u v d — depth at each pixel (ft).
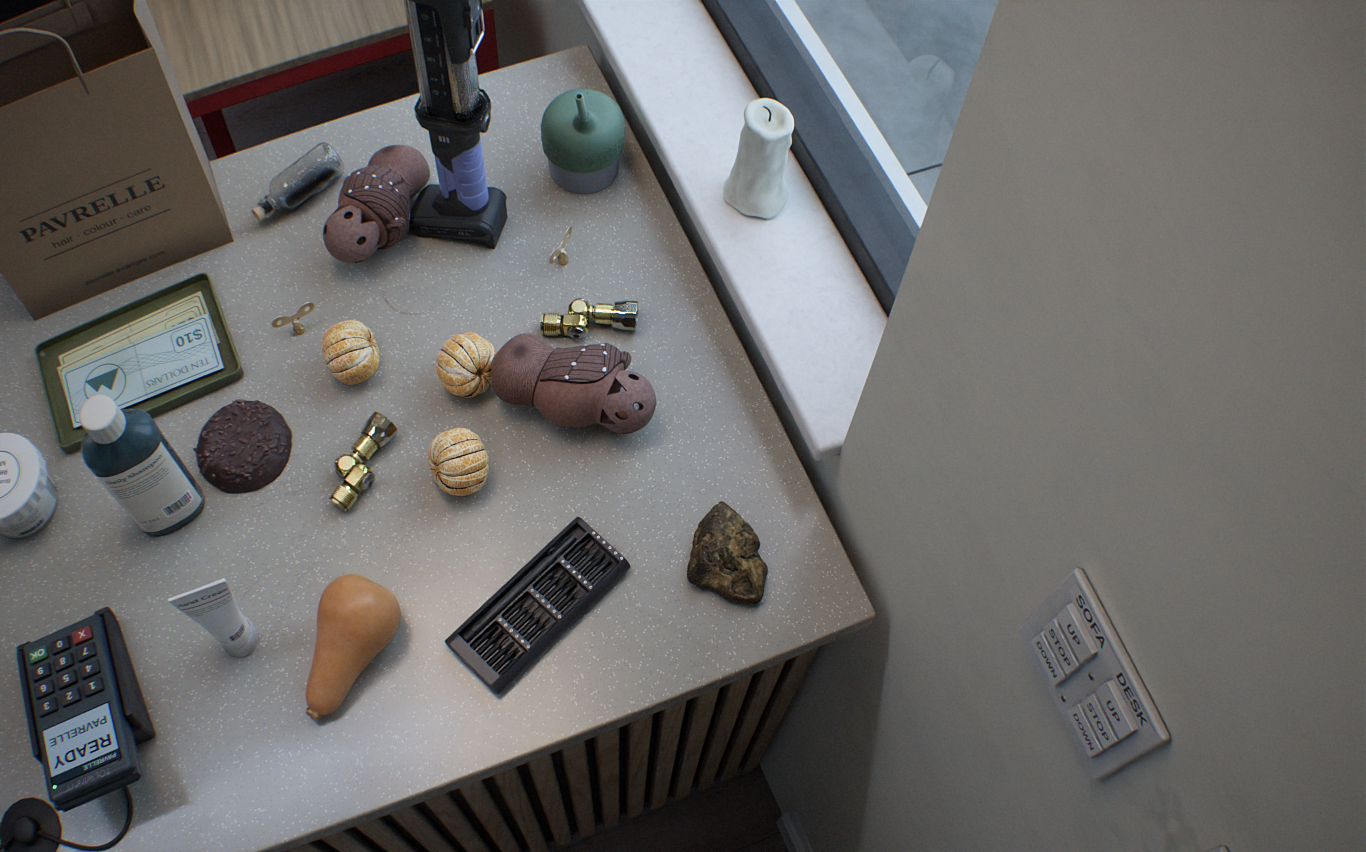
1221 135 1.551
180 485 3.317
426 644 3.377
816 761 5.019
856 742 4.340
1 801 3.096
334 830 3.189
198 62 4.627
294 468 3.582
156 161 3.443
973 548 2.824
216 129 6.673
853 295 3.645
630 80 3.966
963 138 2.223
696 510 3.591
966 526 2.821
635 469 3.636
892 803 4.161
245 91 4.694
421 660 3.357
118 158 3.356
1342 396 1.495
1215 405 1.776
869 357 3.557
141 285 3.829
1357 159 1.327
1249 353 1.657
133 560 3.429
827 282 3.660
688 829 6.058
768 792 6.158
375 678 3.327
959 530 2.867
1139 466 2.038
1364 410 1.462
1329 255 1.433
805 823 5.650
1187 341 1.791
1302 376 1.562
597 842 6.007
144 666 3.296
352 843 3.956
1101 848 2.657
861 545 3.576
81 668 3.108
